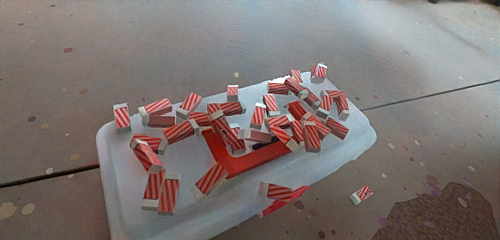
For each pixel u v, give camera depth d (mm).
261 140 312
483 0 1758
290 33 850
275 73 671
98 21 703
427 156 551
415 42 990
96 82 535
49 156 401
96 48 616
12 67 523
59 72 537
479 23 1333
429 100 712
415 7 1325
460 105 722
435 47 991
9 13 657
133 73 575
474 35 1180
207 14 844
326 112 365
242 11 907
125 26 708
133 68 588
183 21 783
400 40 977
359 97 662
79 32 651
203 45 707
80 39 631
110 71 567
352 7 1146
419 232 409
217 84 599
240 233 370
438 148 575
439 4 1455
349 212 424
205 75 615
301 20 942
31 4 706
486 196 499
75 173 389
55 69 541
